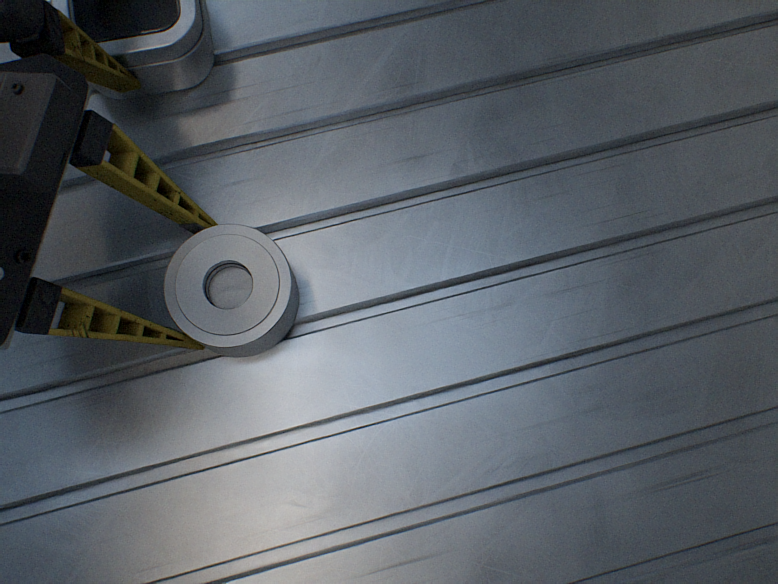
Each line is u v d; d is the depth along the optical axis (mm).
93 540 392
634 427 411
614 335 423
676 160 447
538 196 440
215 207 433
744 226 439
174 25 402
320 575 391
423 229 433
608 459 419
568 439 409
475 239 433
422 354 417
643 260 433
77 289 421
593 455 408
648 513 402
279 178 438
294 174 439
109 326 339
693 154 448
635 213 439
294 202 435
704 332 436
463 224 435
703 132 464
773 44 465
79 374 411
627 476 406
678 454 409
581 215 438
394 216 435
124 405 407
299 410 409
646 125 451
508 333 421
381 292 425
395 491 401
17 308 293
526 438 409
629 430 411
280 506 398
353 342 418
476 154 444
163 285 422
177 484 399
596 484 404
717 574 396
